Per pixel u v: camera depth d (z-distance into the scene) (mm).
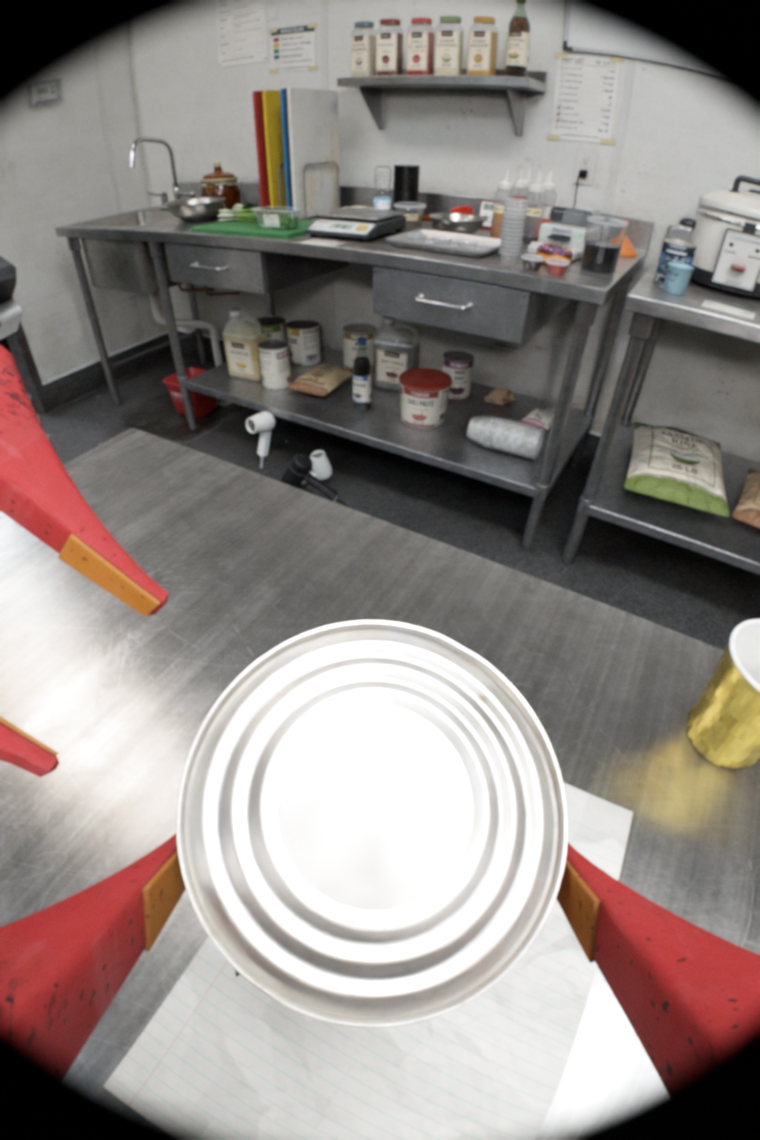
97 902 87
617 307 1834
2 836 321
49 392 2653
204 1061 239
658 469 1637
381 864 110
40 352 2533
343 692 129
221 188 2059
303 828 112
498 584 512
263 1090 230
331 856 110
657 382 1982
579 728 395
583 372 2116
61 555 138
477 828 115
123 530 567
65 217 2353
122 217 2329
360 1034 253
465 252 1449
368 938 102
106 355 2563
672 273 1229
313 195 1975
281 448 2405
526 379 2262
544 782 121
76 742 378
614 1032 249
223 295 2858
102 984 77
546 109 1620
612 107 1515
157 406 2728
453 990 97
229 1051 243
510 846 113
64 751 372
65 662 432
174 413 2665
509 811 117
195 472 655
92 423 2591
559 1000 263
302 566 527
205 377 2368
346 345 2370
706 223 1255
